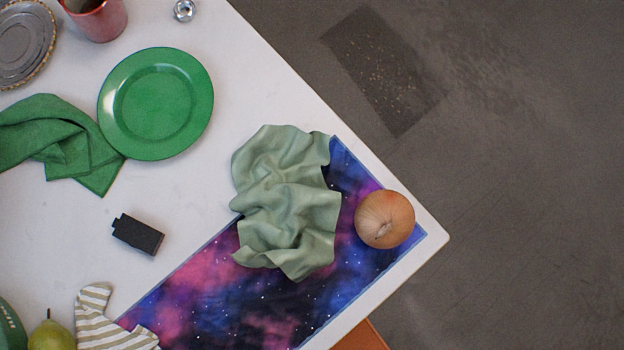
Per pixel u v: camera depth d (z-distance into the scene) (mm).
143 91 823
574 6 1714
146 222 782
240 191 792
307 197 726
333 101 1616
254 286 764
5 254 765
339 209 738
